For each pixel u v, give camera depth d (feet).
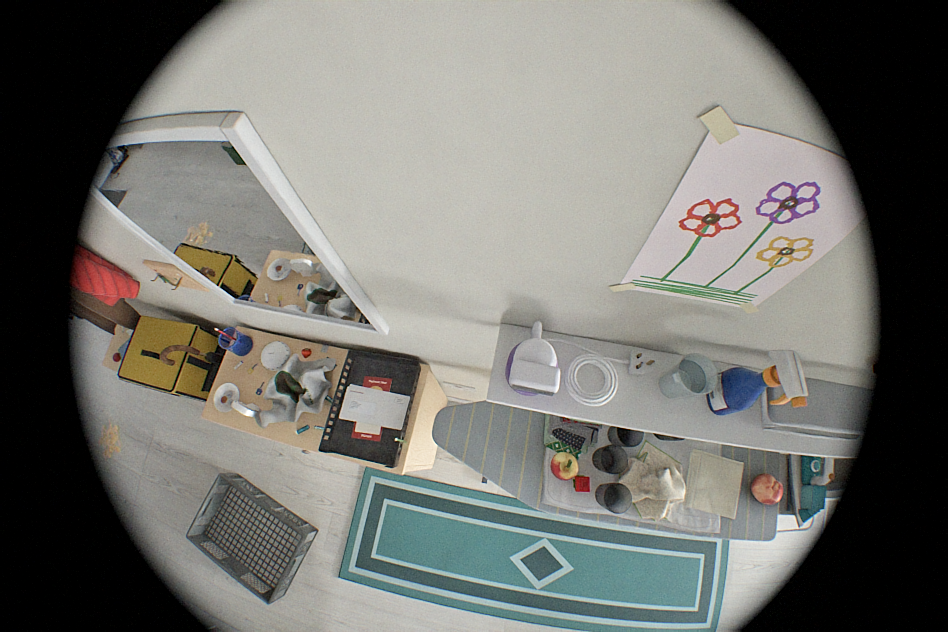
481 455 3.470
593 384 2.317
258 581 5.403
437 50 0.854
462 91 0.955
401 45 0.855
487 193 1.327
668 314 1.895
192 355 4.335
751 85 0.735
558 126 0.999
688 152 0.970
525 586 5.341
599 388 2.306
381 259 1.990
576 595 5.256
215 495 5.666
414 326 2.988
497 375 2.357
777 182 0.963
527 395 2.269
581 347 2.393
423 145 1.169
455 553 5.562
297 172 1.416
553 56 0.813
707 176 1.025
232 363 4.155
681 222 1.238
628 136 0.975
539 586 5.333
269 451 6.247
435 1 0.738
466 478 6.019
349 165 1.326
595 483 3.336
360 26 0.819
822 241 1.112
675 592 5.175
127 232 2.339
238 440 6.326
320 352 4.180
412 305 2.548
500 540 5.619
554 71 0.848
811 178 0.903
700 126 0.884
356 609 5.261
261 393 4.009
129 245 2.587
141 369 4.166
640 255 1.474
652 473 3.254
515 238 1.553
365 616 5.220
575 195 1.242
